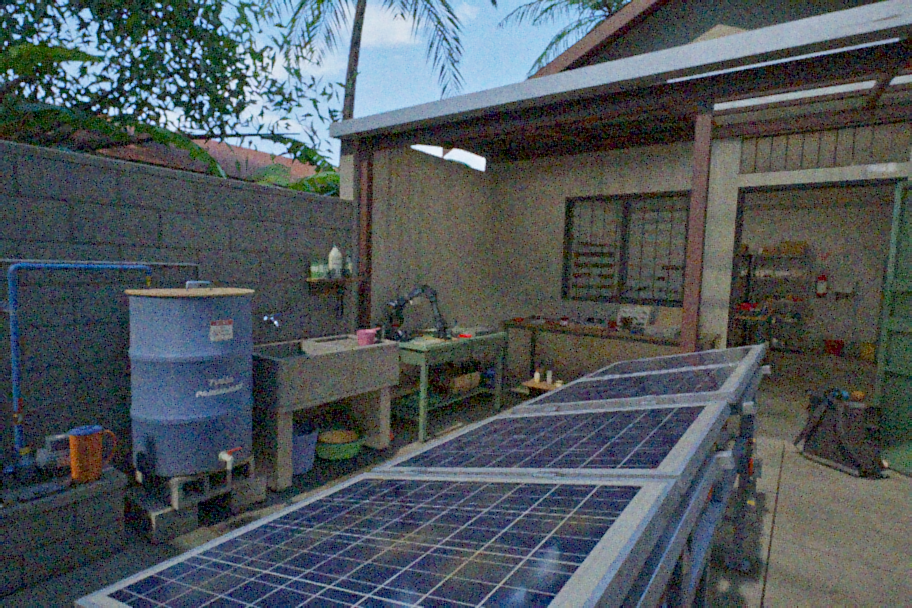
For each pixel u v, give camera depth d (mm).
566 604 450
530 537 608
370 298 3902
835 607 2018
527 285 5288
